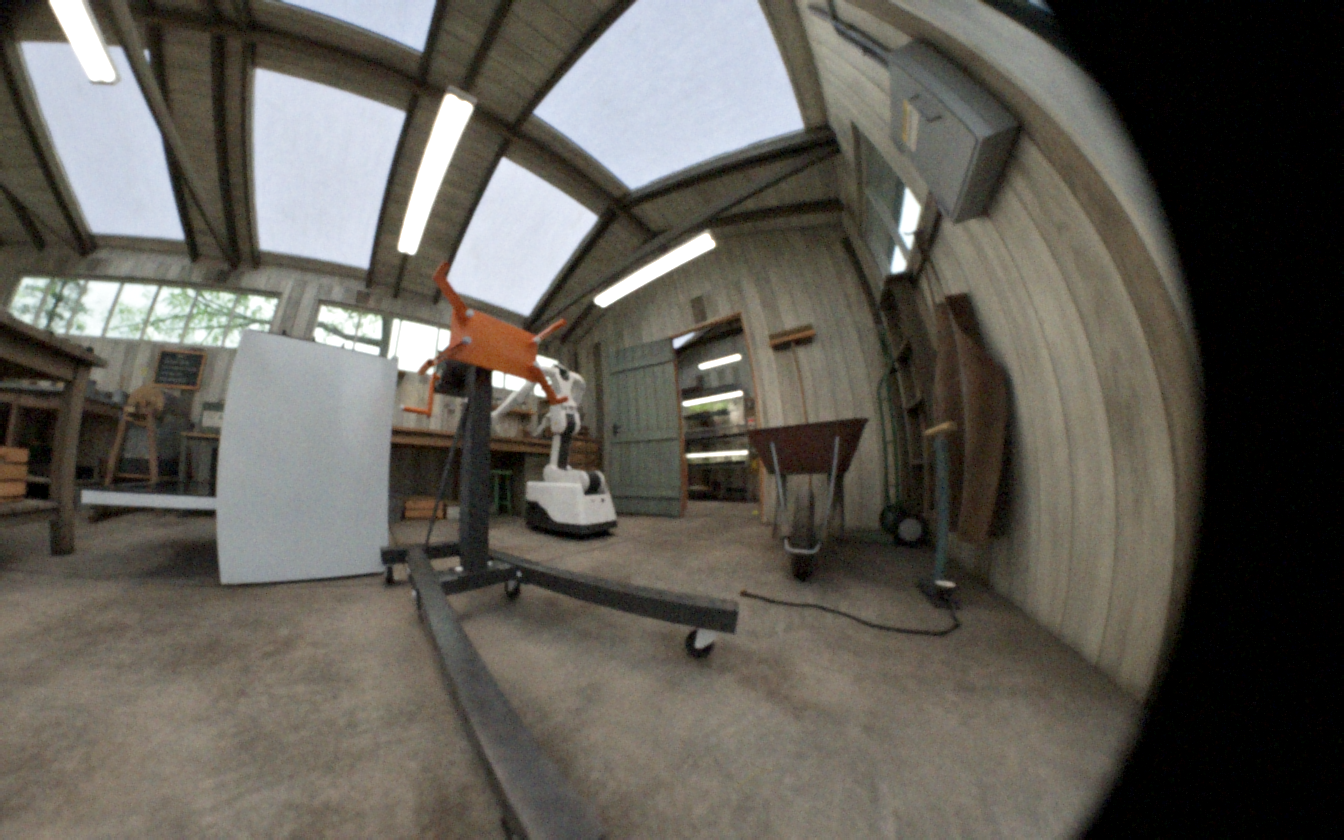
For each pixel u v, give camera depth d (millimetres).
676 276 2524
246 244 1503
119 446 792
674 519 2347
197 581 516
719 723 274
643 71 754
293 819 110
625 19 488
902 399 926
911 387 682
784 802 120
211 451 1465
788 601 601
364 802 159
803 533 677
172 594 404
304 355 787
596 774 229
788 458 960
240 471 629
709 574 948
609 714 343
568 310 3375
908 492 883
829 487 817
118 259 827
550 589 722
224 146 787
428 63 820
